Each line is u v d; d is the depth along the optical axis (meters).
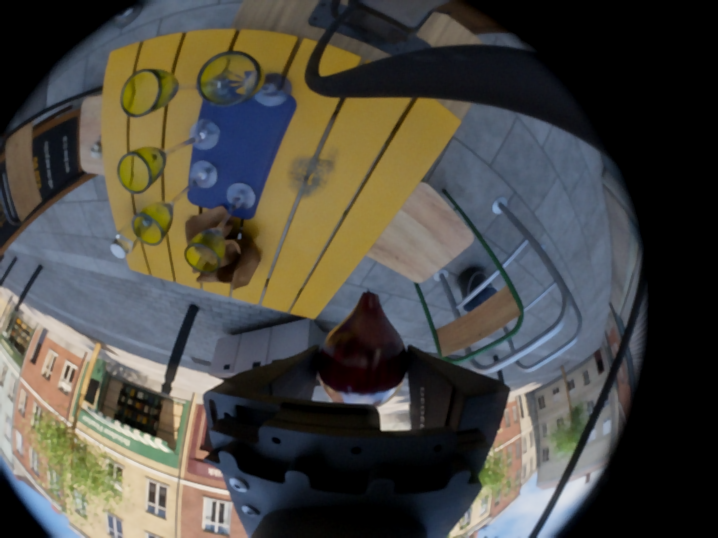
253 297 0.563
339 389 0.109
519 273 1.198
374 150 0.246
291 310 0.601
